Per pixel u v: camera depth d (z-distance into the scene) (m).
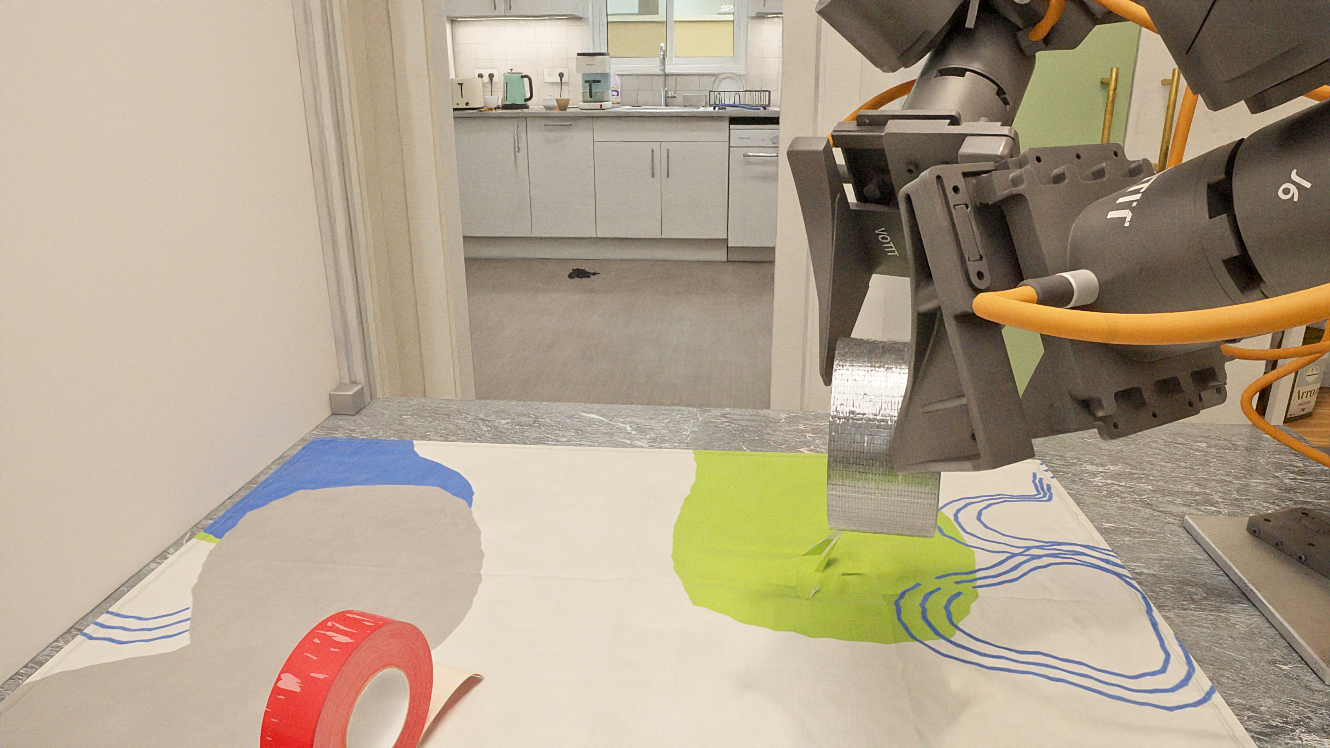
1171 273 0.245
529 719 0.508
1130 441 0.885
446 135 1.835
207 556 0.679
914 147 0.398
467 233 5.362
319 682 0.404
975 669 0.548
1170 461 0.839
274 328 0.844
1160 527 0.717
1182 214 0.241
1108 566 0.660
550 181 5.218
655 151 5.112
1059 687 0.530
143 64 0.646
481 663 0.557
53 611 0.574
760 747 0.486
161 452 0.682
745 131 5.019
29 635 0.553
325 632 0.427
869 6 0.436
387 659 0.442
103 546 0.620
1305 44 0.193
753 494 0.778
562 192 5.234
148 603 0.617
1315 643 0.549
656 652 0.567
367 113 1.740
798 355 2.013
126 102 0.630
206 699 0.522
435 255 1.864
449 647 0.572
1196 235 0.236
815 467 0.831
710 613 0.607
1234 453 0.855
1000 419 0.284
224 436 0.767
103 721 0.502
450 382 1.958
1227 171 0.233
